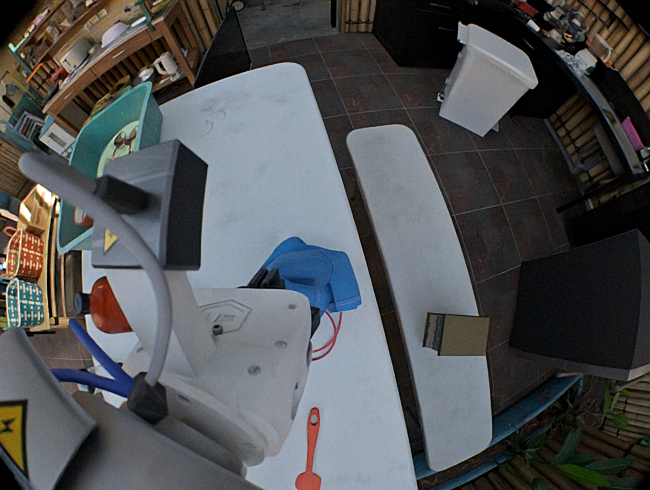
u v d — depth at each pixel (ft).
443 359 2.177
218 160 1.514
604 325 1.521
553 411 2.629
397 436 1.167
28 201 2.354
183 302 0.247
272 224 1.421
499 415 3.145
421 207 2.488
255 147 1.530
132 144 1.511
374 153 2.614
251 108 1.607
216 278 1.356
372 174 2.559
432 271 2.355
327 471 1.113
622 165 1.800
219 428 0.230
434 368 2.160
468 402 2.065
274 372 0.298
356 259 1.382
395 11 3.479
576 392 2.451
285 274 0.852
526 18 2.484
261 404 0.249
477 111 3.785
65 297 3.604
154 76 3.591
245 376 0.281
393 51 4.519
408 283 2.332
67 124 2.816
